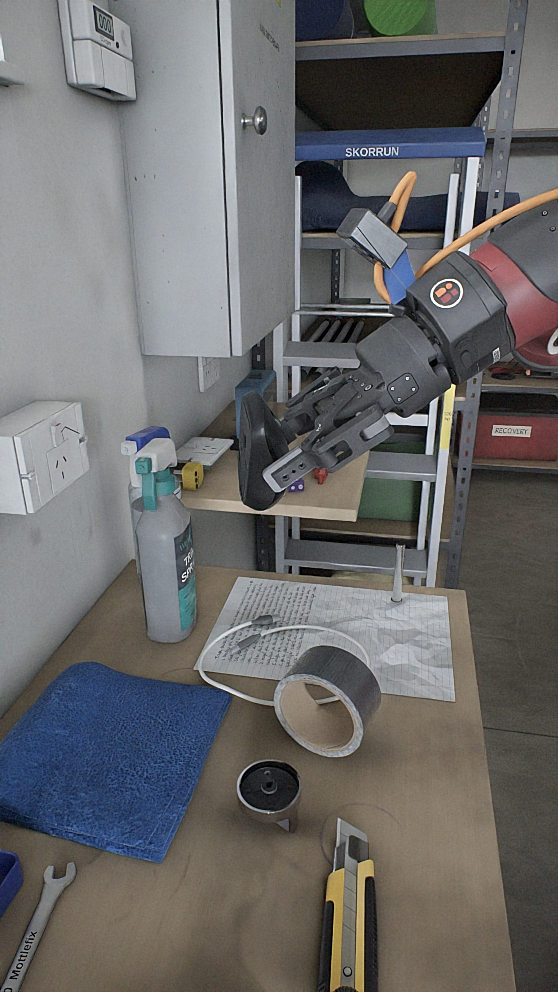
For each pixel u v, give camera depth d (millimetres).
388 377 499
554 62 3208
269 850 535
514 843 1532
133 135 853
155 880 511
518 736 1844
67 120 726
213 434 1282
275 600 876
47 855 532
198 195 868
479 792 587
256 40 901
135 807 561
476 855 530
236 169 849
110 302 862
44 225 696
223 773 608
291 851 534
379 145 1276
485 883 508
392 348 500
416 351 496
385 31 1357
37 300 693
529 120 3324
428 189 3537
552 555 2807
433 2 1359
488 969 450
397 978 445
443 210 1534
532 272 476
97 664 724
